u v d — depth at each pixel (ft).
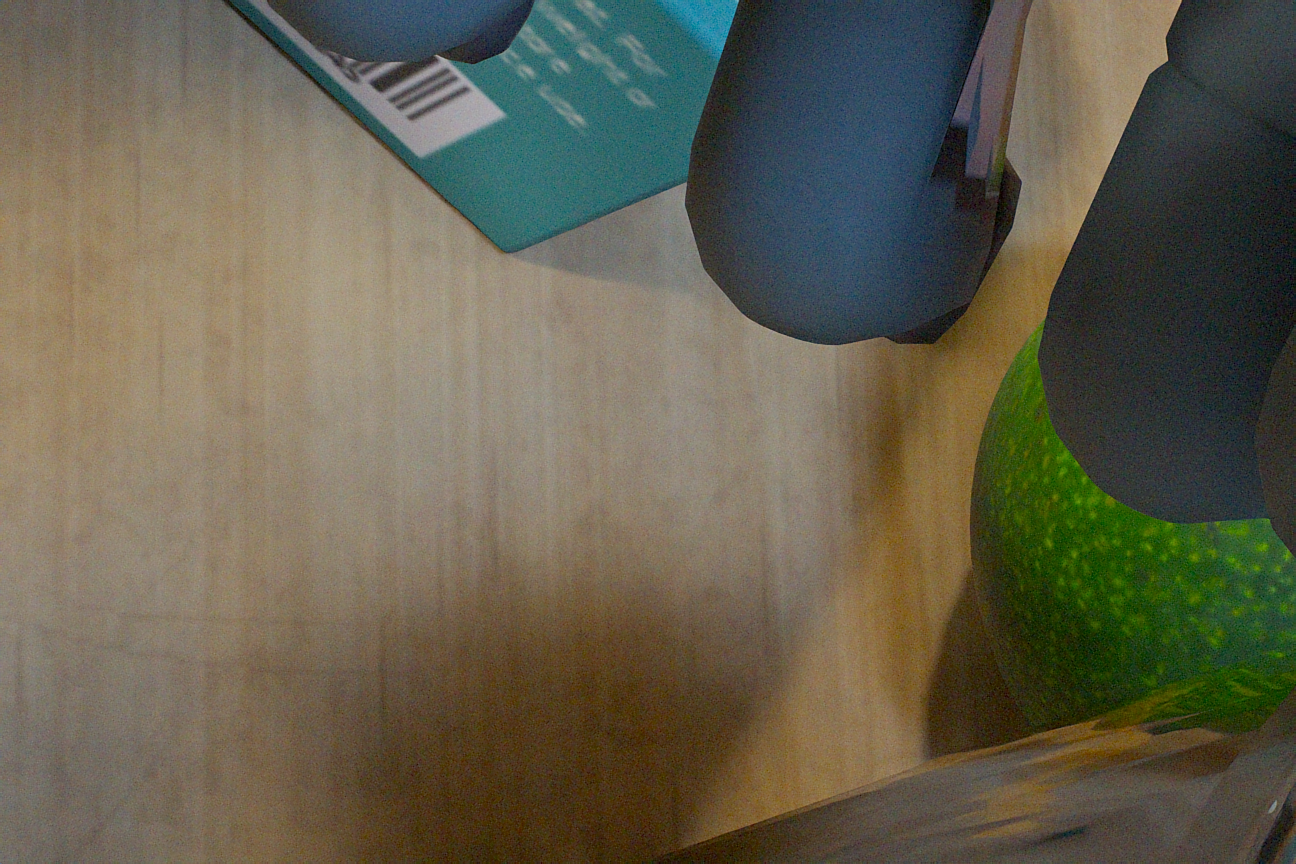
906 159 0.413
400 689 0.854
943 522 0.992
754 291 0.427
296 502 0.844
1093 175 1.066
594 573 0.902
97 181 0.823
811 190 0.414
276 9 0.418
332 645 0.843
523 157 0.846
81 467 0.805
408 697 0.855
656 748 0.905
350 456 0.857
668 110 0.790
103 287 0.819
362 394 0.863
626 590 0.908
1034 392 0.888
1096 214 0.403
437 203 0.891
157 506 0.817
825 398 0.971
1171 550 0.840
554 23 0.782
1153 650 0.849
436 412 0.878
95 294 0.817
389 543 0.860
